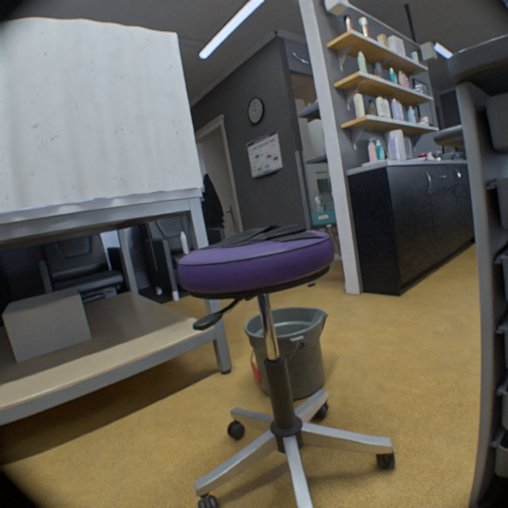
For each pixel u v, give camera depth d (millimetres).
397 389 992
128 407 1148
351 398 997
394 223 1818
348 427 862
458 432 740
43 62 860
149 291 3390
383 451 661
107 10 2333
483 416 394
